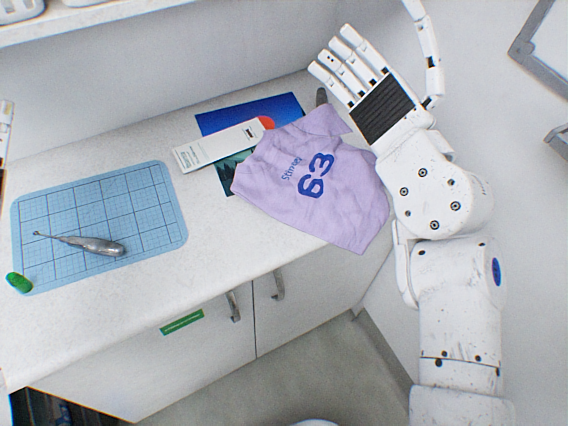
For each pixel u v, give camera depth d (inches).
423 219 16.24
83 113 32.32
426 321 16.24
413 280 17.15
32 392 35.82
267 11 33.20
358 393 56.32
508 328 32.17
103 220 29.78
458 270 15.92
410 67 30.91
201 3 29.96
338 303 51.29
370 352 59.40
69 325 25.60
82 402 33.88
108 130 34.75
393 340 53.02
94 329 25.53
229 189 31.75
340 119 36.41
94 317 25.94
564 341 27.61
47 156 32.94
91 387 32.17
